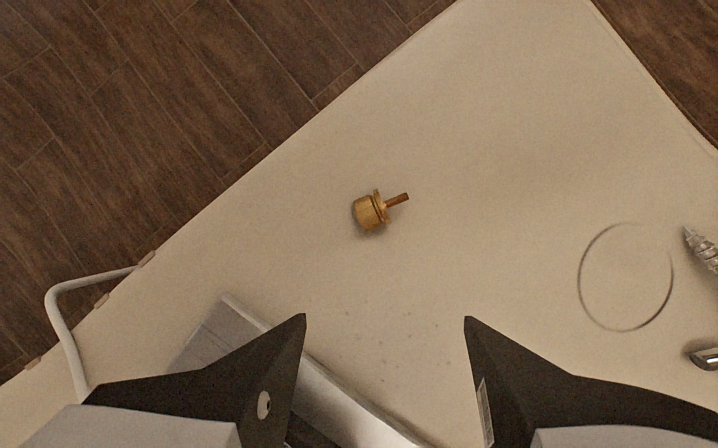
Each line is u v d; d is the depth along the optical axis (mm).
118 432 64
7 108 956
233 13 930
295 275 192
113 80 944
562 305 188
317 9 923
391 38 919
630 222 186
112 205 951
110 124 947
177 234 194
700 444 61
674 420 67
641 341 187
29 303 966
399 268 190
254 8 928
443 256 190
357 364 192
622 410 68
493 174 188
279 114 932
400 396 192
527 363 90
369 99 189
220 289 194
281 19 927
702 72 894
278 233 192
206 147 940
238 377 85
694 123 897
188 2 933
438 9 913
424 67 188
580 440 60
